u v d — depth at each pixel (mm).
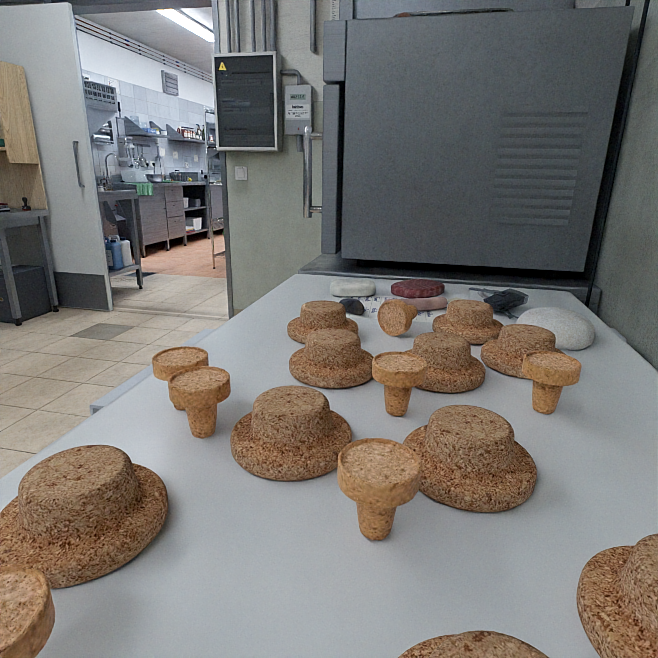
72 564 250
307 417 351
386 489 258
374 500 261
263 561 273
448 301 837
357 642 227
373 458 286
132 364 2699
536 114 939
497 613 244
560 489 341
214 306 3876
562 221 987
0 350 2868
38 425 2045
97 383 2453
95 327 3312
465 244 1045
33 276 3455
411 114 988
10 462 1786
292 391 389
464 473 324
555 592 256
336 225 1100
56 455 297
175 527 298
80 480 274
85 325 3350
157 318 3537
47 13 3047
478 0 1438
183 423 420
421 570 269
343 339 513
